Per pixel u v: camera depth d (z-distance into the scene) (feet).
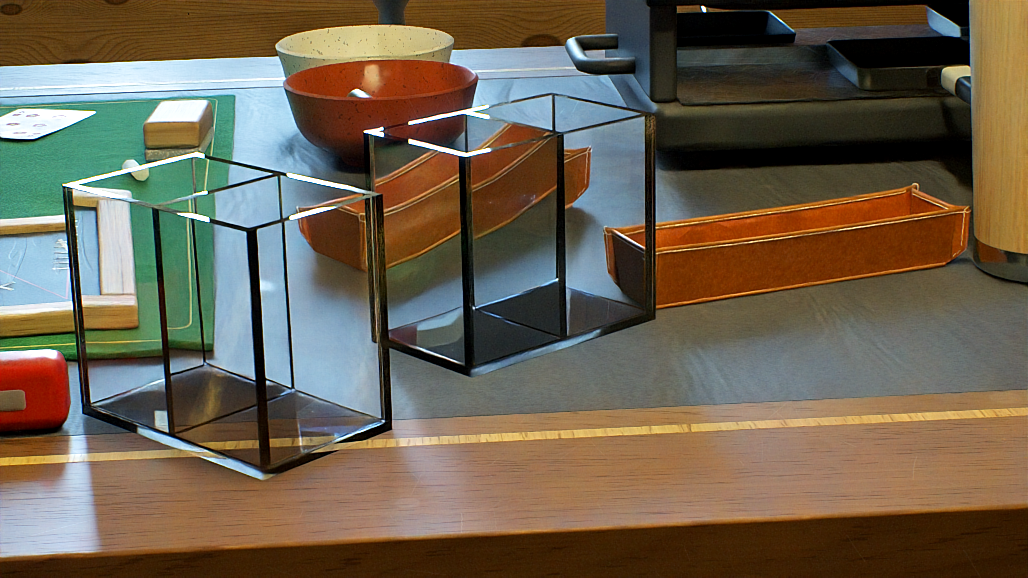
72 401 2.780
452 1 6.507
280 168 4.013
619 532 2.345
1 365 2.635
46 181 3.898
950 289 3.174
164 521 2.383
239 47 6.480
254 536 2.337
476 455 2.558
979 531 2.381
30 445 2.623
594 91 4.643
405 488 2.462
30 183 3.886
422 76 4.170
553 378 2.827
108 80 4.876
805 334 2.983
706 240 3.242
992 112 3.137
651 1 3.767
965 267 3.283
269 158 4.095
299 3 6.472
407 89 4.182
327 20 6.487
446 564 2.340
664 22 3.827
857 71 3.910
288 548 2.319
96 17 6.432
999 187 3.163
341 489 2.463
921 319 3.037
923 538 2.378
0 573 2.300
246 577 2.325
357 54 4.574
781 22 4.390
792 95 3.898
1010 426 2.612
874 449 2.548
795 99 3.870
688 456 2.539
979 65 3.145
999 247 3.194
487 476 2.492
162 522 2.381
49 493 2.470
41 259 3.308
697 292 3.127
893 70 3.893
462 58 5.041
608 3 4.438
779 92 3.926
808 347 2.928
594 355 2.915
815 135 3.880
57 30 6.429
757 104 3.868
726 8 3.987
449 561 2.339
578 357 2.908
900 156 3.998
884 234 3.219
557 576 2.355
